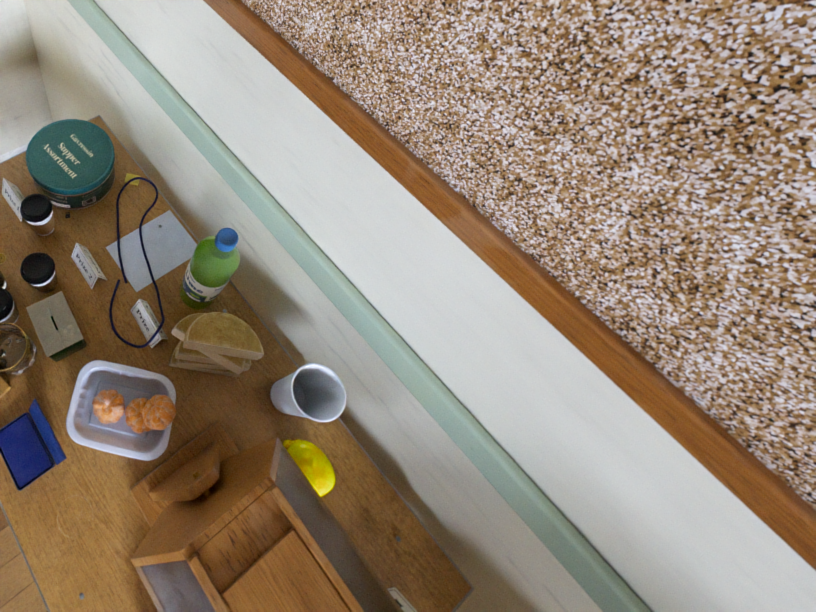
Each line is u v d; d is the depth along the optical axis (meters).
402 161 0.389
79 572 0.658
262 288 0.835
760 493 0.284
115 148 1.014
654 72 0.234
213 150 0.687
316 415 0.688
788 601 0.324
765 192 0.222
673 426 0.309
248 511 0.457
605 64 0.249
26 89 1.488
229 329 0.698
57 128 0.928
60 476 0.714
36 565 0.660
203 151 0.718
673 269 0.271
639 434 0.355
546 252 0.331
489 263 0.367
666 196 0.256
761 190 0.223
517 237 0.345
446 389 0.522
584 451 0.408
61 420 0.751
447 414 0.526
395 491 0.721
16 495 0.700
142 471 0.721
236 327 0.704
